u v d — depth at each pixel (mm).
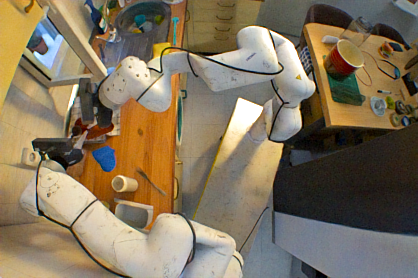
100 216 316
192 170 1795
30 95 625
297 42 2284
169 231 304
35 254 334
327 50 967
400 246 436
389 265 460
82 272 318
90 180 858
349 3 1667
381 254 512
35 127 671
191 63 457
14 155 548
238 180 966
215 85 424
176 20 1106
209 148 1856
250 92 2035
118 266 286
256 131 924
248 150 1008
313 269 1362
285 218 1438
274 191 1742
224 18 1504
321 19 1258
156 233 308
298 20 2015
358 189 714
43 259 323
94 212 310
